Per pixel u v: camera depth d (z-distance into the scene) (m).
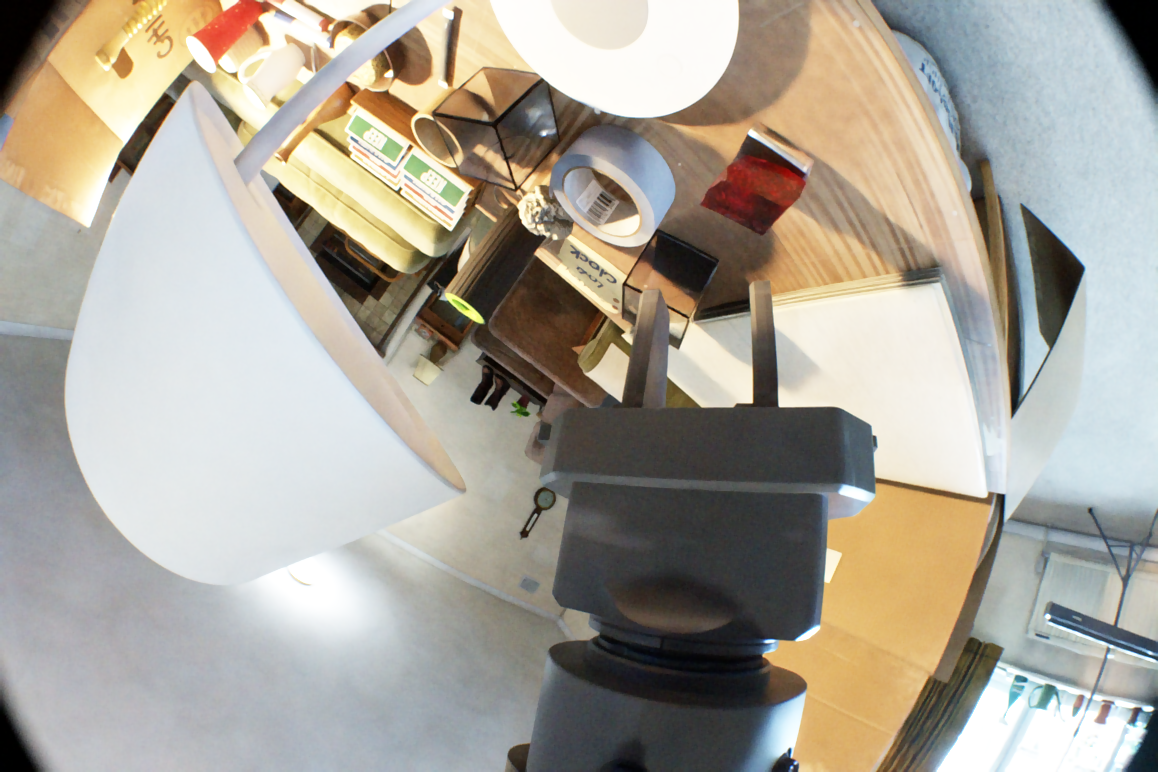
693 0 0.150
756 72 0.186
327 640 1.677
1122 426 0.400
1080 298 0.294
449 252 3.222
